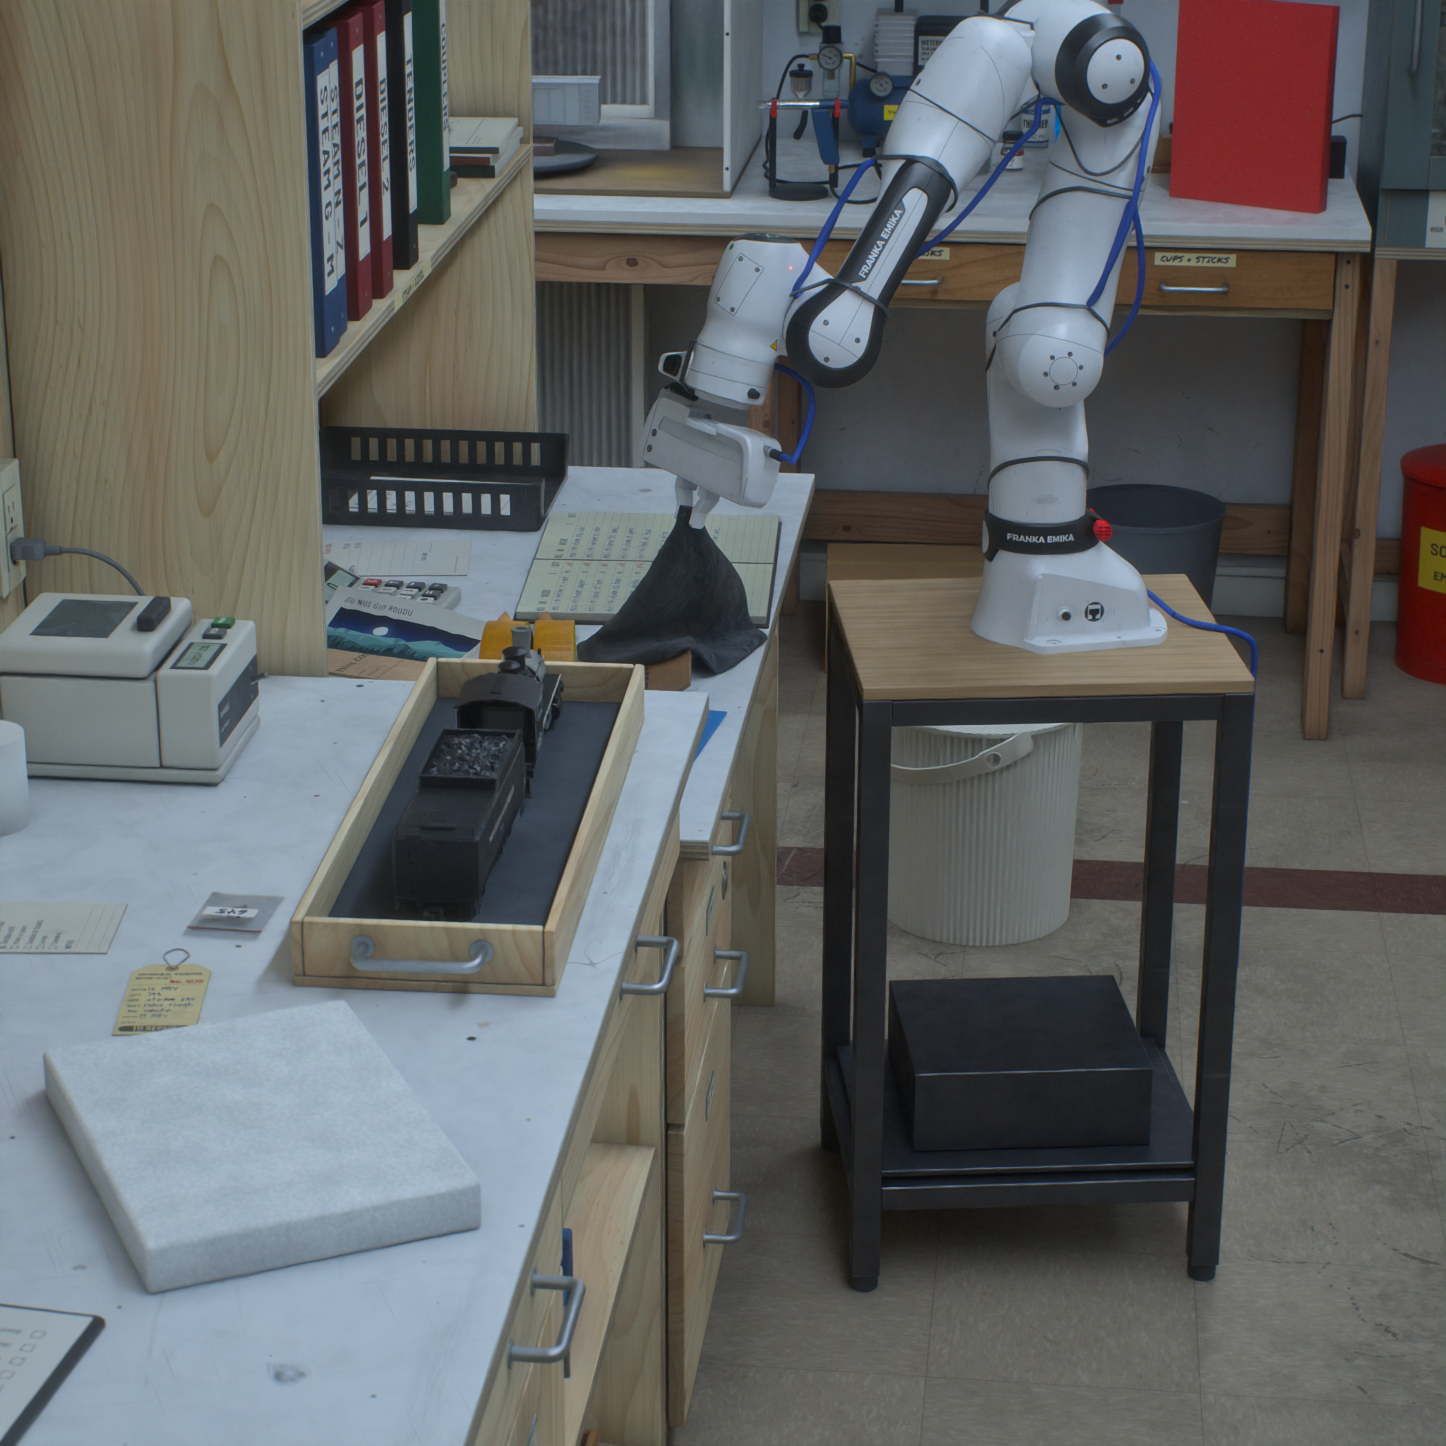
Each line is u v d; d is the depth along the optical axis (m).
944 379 6.102
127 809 2.792
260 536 3.073
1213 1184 3.809
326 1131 2.162
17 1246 2.088
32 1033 2.381
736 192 5.490
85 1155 2.170
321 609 3.092
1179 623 3.776
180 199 2.970
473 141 4.004
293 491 3.054
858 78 5.928
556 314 5.982
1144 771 5.416
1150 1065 3.825
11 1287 2.040
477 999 2.437
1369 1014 4.541
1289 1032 4.486
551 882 2.592
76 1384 1.935
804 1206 4.021
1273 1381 3.647
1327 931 4.807
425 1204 2.088
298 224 2.966
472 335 4.283
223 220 2.972
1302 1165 4.125
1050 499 3.652
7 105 2.957
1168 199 5.444
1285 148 5.329
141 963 2.496
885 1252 3.916
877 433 6.151
